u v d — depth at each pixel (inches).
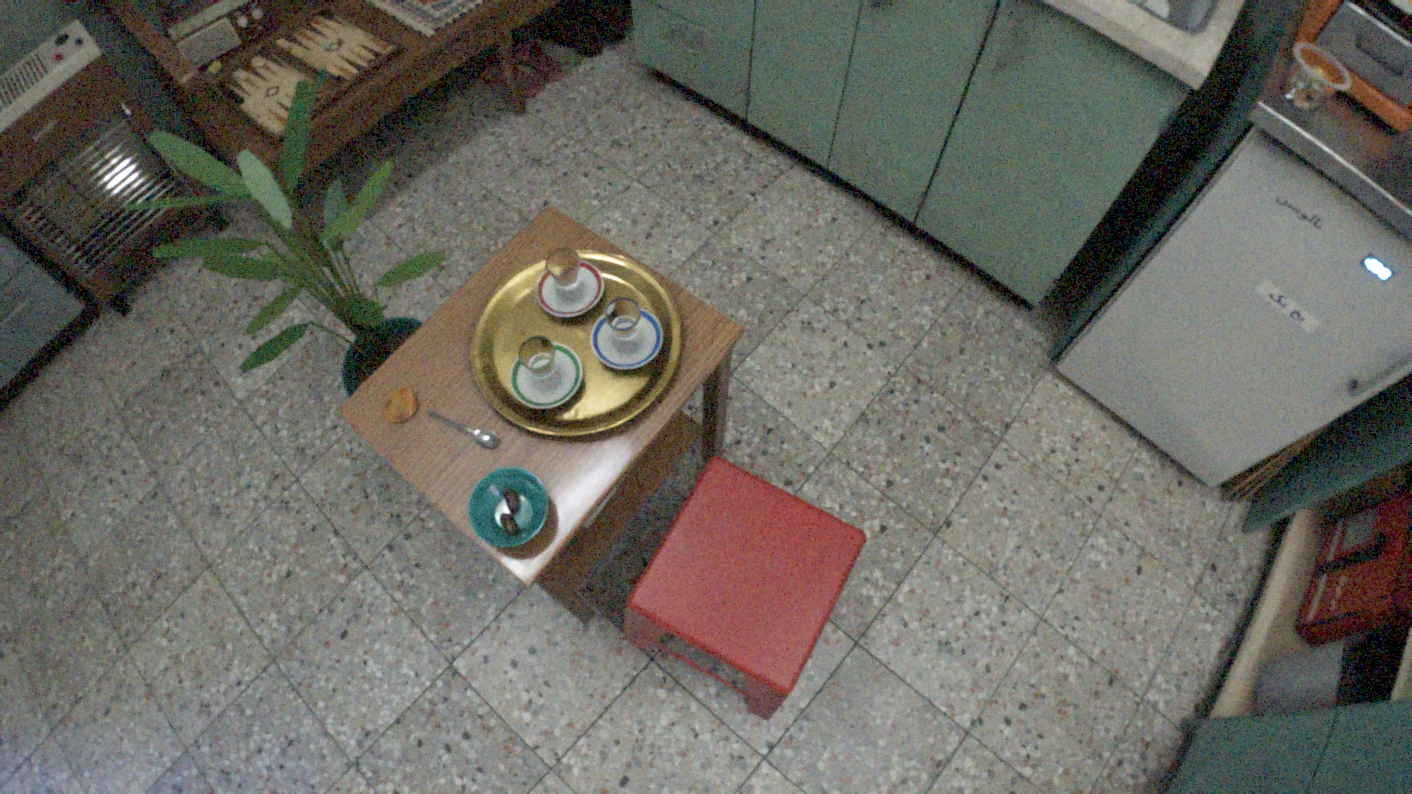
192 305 69.08
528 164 76.78
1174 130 56.90
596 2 91.35
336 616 54.36
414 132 79.89
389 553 56.91
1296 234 36.32
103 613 53.58
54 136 51.45
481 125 80.00
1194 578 54.62
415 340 41.27
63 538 56.74
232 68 61.47
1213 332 46.17
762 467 60.30
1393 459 39.24
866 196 73.32
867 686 51.87
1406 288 32.27
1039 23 43.09
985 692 51.27
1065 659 52.13
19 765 46.56
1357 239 33.20
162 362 65.79
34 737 47.87
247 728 49.81
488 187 75.31
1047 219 54.89
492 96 82.41
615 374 40.04
